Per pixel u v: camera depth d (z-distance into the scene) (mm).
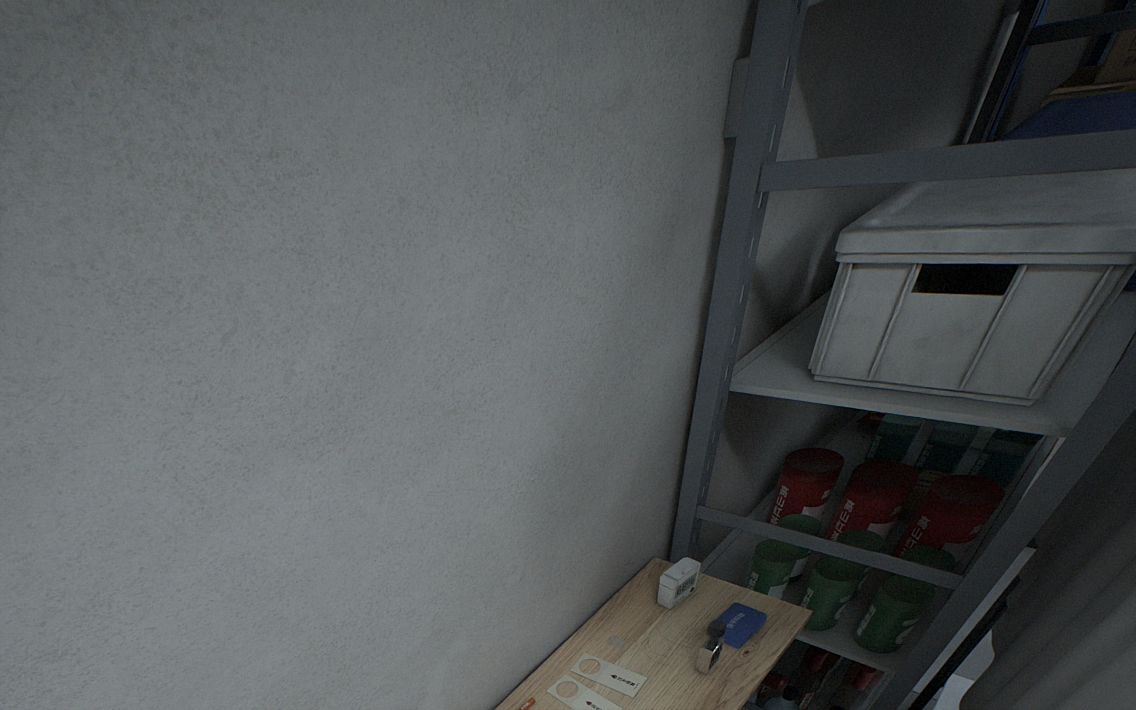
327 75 332
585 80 462
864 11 711
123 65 270
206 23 284
